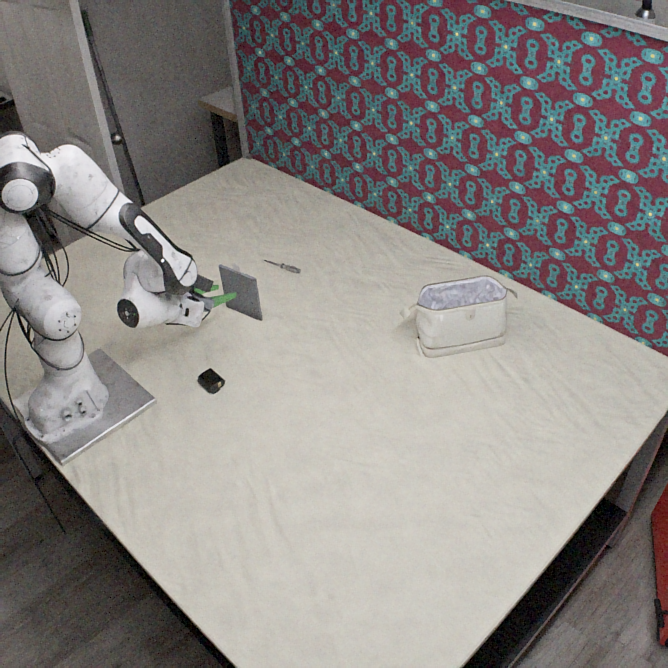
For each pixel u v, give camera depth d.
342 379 1.775
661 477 2.458
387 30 1.891
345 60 2.070
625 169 1.590
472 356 1.813
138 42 3.316
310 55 2.168
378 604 1.310
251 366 1.827
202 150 3.925
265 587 1.349
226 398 1.745
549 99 1.642
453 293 1.827
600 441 1.577
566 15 1.490
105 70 3.261
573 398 1.683
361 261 2.152
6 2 2.566
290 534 1.440
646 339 1.795
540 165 1.765
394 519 1.455
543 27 1.549
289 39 2.198
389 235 2.251
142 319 1.546
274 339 1.902
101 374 1.806
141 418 1.706
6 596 2.215
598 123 1.579
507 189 1.886
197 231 2.330
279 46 2.250
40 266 1.500
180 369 1.832
